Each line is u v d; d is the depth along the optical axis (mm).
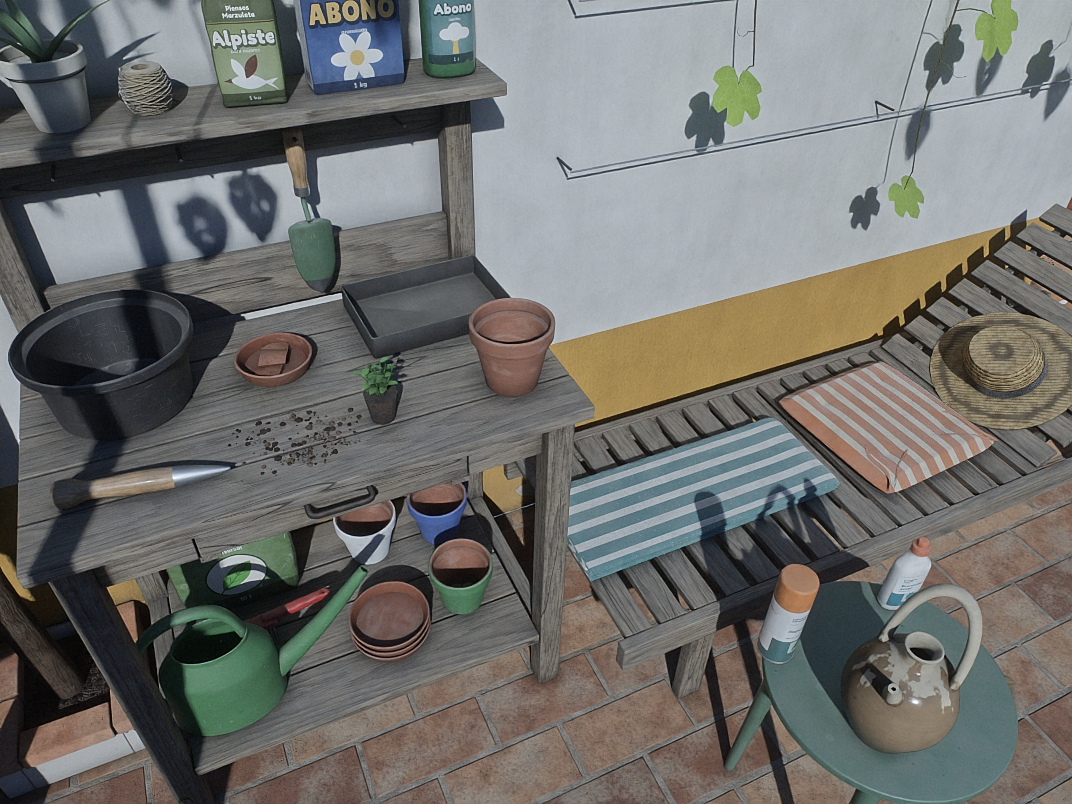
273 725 1609
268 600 1832
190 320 1303
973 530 2295
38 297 1354
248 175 1440
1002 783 1751
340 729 1813
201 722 1553
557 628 1790
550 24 1510
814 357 2496
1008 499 2011
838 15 1773
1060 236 2351
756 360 2382
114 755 1739
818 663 1442
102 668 1278
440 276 1633
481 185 1650
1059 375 2124
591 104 1646
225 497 1189
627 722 1839
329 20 1227
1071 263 2262
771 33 1728
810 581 1330
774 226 2080
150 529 1140
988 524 2313
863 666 1261
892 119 2031
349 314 1536
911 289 2499
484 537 1983
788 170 1985
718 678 1927
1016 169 2365
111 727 1677
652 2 1570
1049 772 1772
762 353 2374
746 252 2093
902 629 1499
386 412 1297
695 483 1950
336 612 1603
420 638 1712
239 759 1581
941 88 2039
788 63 1793
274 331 1503
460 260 1632
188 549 1241
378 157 1522
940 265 2489
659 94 1700
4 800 1682
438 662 1722
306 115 1241
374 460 1253
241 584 1760
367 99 1276
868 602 1543
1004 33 1782
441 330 1474
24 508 1165
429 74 1354
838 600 1546
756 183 1965
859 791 1345
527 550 2208
